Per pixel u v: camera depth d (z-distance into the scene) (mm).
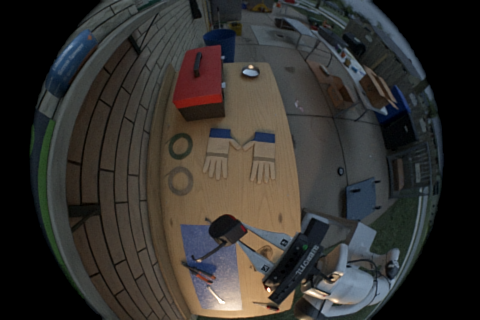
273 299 111
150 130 505
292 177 548
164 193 535
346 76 1860
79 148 145
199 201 530
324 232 1037
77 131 132
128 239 275
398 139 1043
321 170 1427
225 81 659
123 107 317
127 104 339
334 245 1198
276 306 382
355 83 894
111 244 192
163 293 303
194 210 521
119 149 314
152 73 464
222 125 600
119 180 304
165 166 561
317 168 1433
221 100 475
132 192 364
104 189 231
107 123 252
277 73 1752
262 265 196
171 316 221
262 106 621
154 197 479
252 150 574
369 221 1220
